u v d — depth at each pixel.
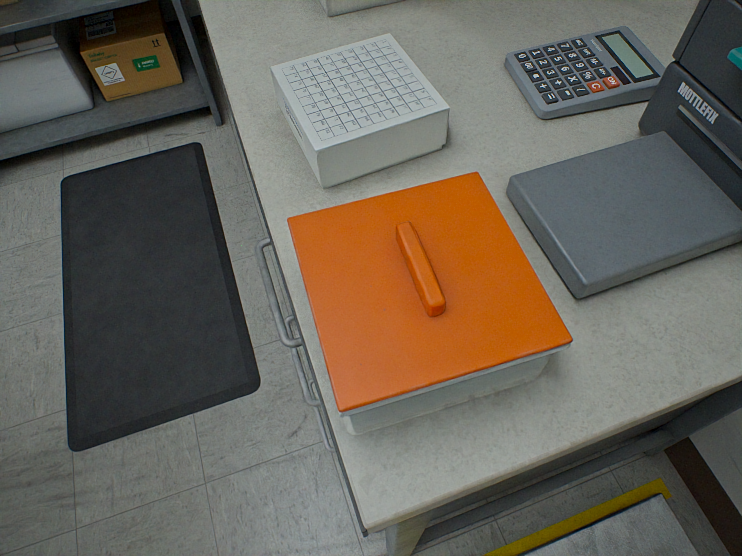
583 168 0.451
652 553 1.022
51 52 1.593
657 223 0.416
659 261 0.400
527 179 0.446
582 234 0.412
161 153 1.792
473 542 1.115
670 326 0.398
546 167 0.453
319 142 0.445
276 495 1.179
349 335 0.323
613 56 0.550
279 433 1.257
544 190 0.438
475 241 0.360
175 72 1.813
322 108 0.469
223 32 0.633
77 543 1.132
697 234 0.409
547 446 0.352
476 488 0.352
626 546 1.031
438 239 0.362
